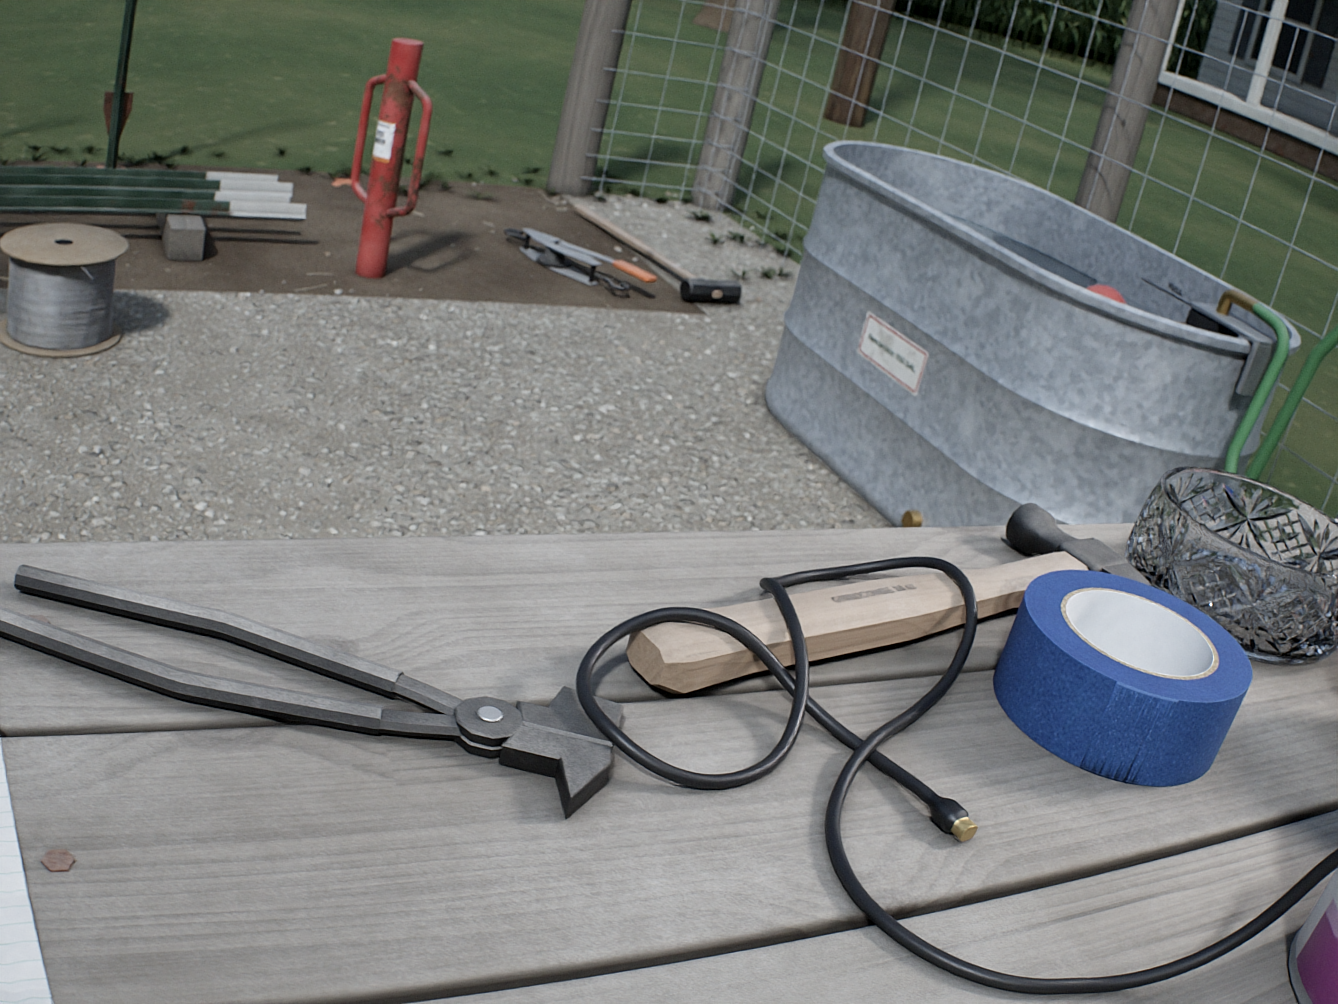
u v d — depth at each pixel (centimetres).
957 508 250.6
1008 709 63.3
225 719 50.8
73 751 46.3
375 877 44.8
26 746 45.8
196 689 50.2
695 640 58.2
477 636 60.0
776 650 61.0
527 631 61.3
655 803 52.0
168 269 311.5
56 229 262.3
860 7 717.8
